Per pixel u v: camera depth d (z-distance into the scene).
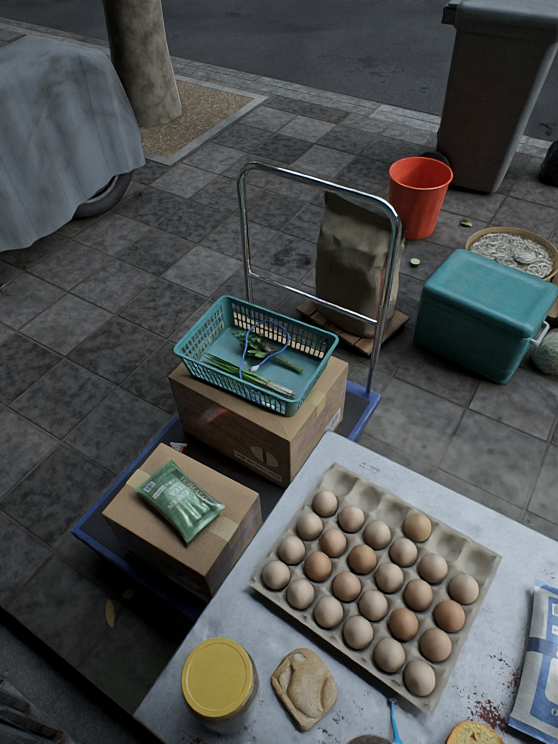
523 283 1.968
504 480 1.793
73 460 1.892
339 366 1.547
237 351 1.594
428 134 3.378
